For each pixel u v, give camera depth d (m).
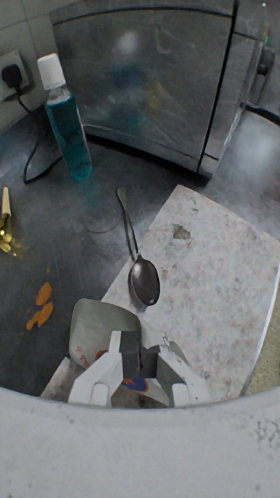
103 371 0.064
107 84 0.264
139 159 0.366
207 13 0.108
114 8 0.140
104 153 0.381
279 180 0.337
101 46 0.202
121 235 0.289
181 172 0.344
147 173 0.346
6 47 0.212
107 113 0.322
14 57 0.220
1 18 0.155
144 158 0.366
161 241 0.278
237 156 0.368
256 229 0.281
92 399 0.051
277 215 0.295
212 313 0.230
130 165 0.358
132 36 0.172
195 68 0.175
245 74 0.146
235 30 0.109
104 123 0.349
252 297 0.235
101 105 0.311
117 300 0.244
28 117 0.358
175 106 0.240
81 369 0.209
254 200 0.311
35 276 0.267
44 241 0.292
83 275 0.264
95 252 0.279
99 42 0.197
